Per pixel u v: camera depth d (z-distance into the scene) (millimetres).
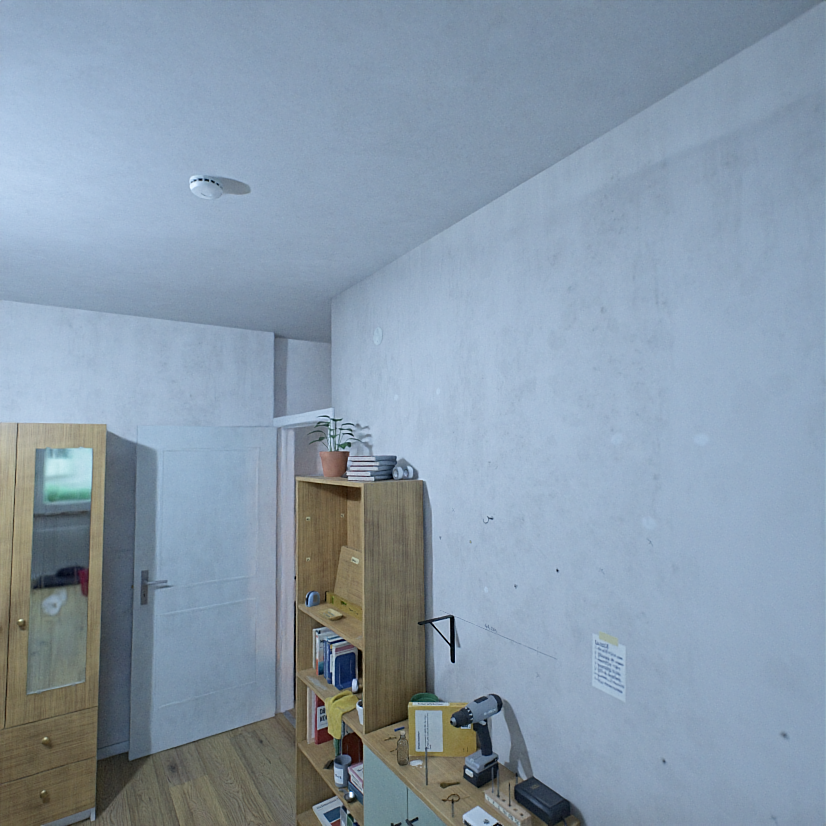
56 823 2510
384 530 2037
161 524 3224
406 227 2073
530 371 1684
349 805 2041
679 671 1248
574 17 1073
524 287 1718
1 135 1443
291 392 4074
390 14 1059
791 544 1063
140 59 1171
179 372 3481
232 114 1366
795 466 1061
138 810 2635
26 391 3006
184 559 3288
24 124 1396
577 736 1489
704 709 1197
